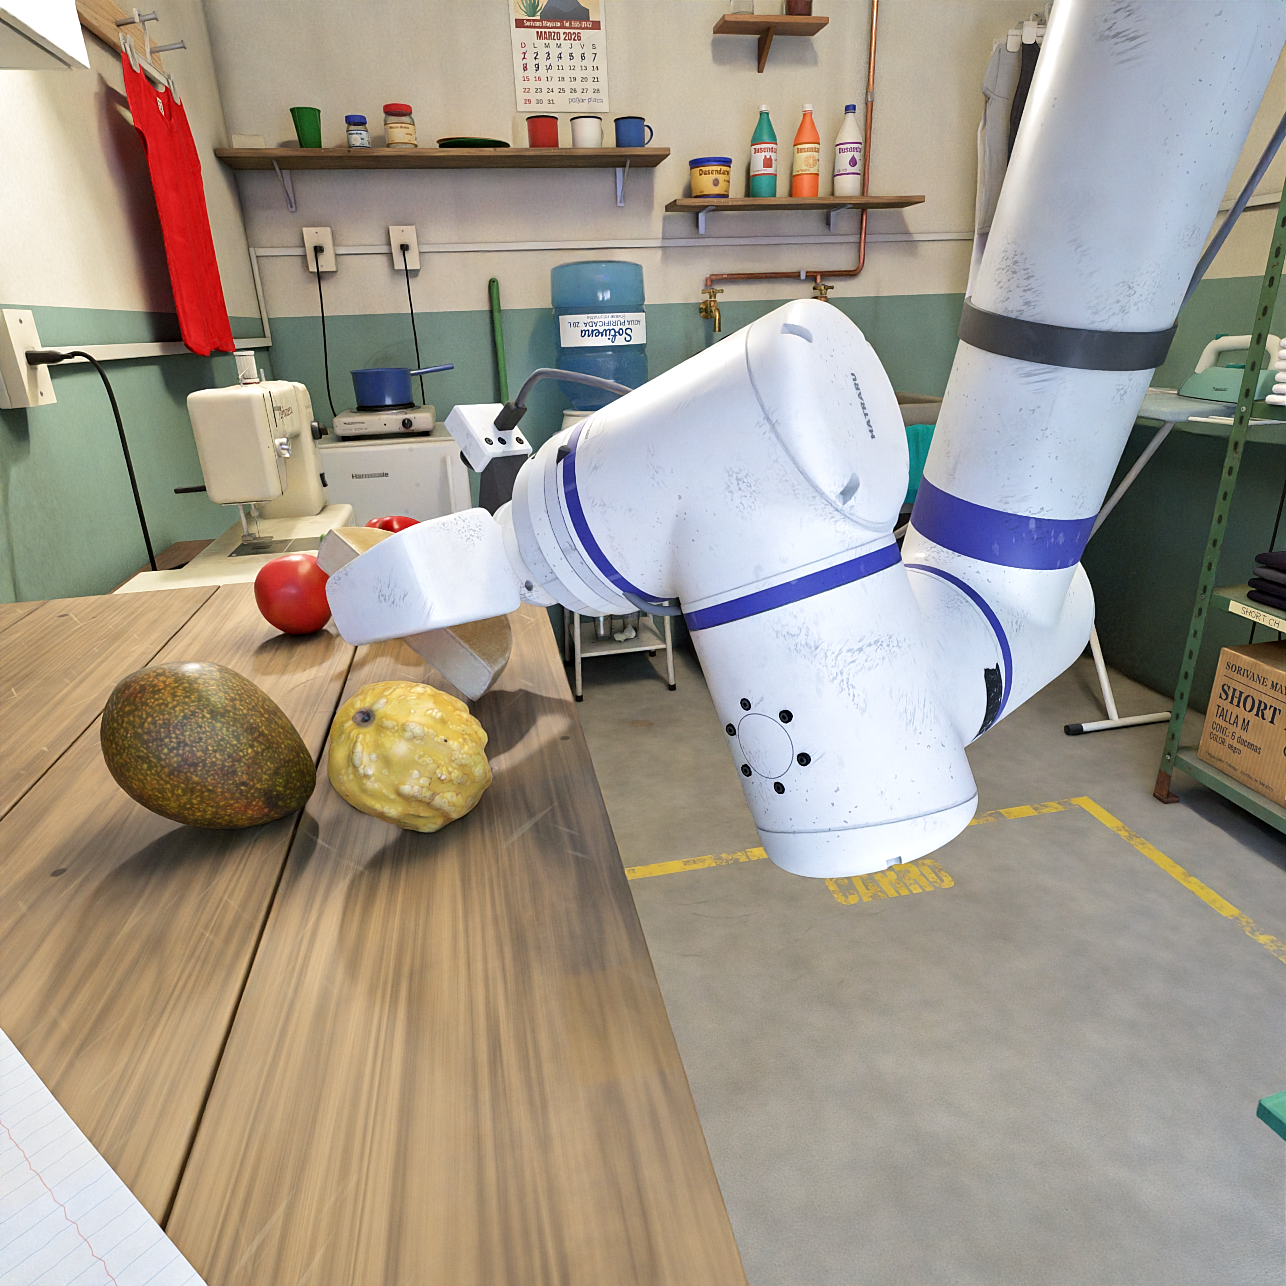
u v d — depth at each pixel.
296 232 2.312
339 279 2.373
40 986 0.305
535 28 2.257
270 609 0.617
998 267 0.363
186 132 1.635
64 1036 0.282
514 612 0.684
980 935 1.560
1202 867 1.723
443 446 2.092
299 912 0.338
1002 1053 1.311
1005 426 0.374
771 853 0.370
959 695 0.361
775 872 1.760
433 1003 0.290
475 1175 0.231
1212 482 2.247
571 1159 0.234
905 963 1.500
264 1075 0.264
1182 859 1.750
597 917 0.329
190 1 1.991
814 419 0.306
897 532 0.510
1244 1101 1.217
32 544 1.039
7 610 0.741
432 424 2.158
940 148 2.580
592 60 2.310
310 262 2.309
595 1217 0.219
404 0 2.181
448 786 0.365
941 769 0.341
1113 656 2.677
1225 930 1.548
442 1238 0.215
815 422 0.306
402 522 0.650
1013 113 2.290
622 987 0.294
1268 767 1.708
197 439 1.057
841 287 2.666
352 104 2.236
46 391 1.042
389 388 2.171
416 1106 0.252
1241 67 0.302
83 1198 0.228
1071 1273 1.010
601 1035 0.274
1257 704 1.718
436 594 0.400
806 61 2.421
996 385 0.372
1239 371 1.812
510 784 0.427
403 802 0.360
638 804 2.027
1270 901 1.618
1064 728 2.282
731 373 0.323
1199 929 1.553
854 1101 1.241
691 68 2.368
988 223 2.448
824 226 2.591
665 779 2.133
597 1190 0.225
